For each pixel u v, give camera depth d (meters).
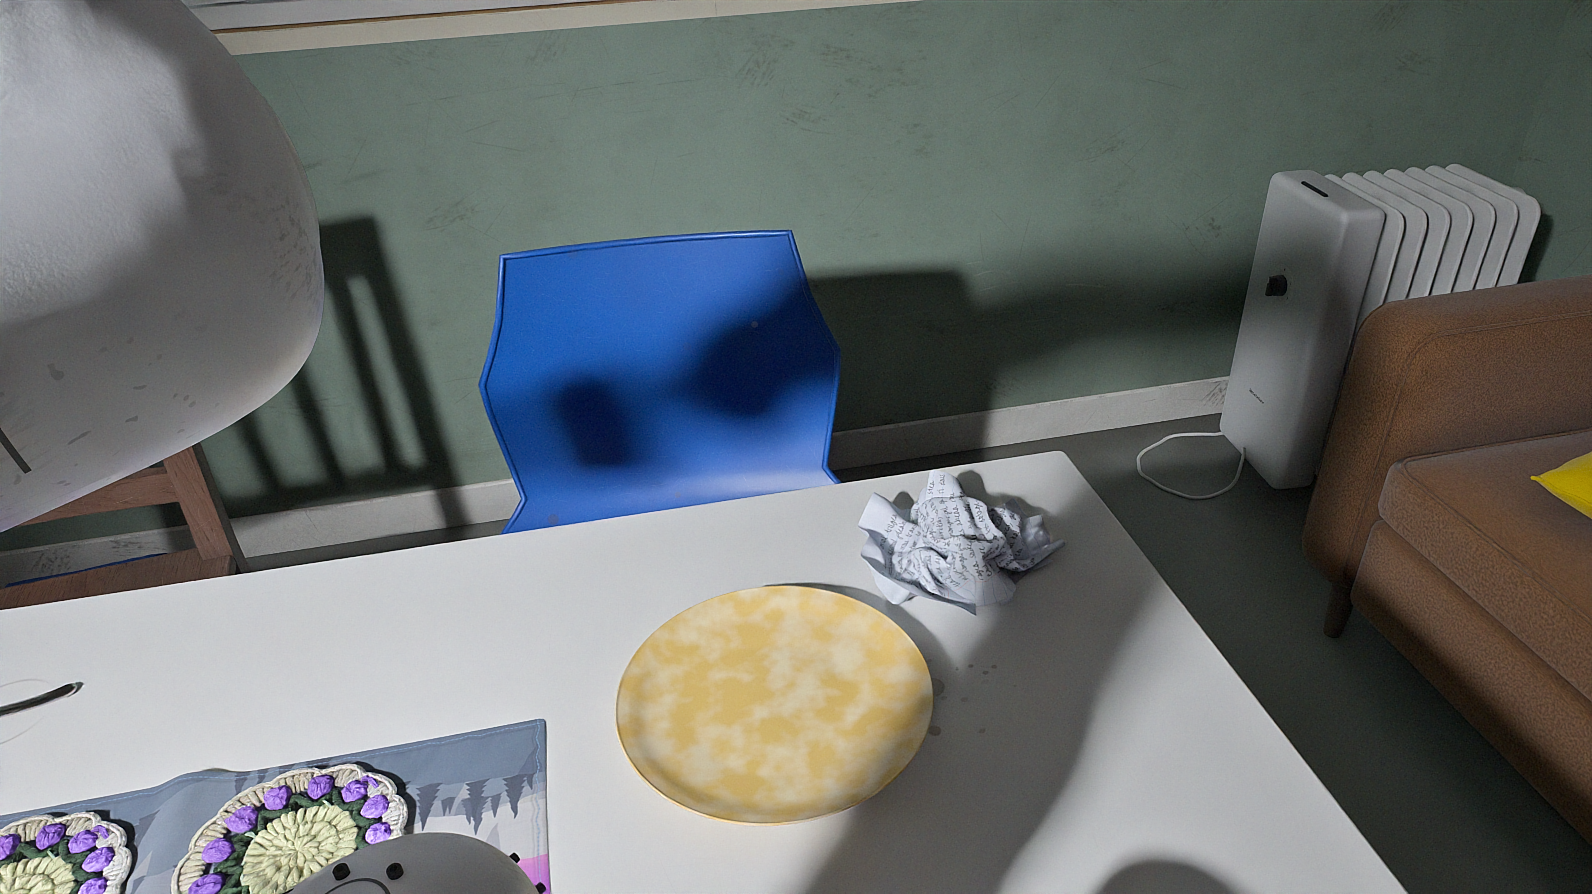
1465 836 1.381
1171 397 2.263
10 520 0.147
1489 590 1.259
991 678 0.672
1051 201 1.968
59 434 0.139
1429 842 1.376
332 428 1.912
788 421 1.271
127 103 0.136
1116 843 0.564
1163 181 1.995
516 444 1.229
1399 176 1.827
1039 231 1.996
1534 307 1.388
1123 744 0.622
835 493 0.855
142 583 1.228
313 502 1.983
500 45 1.631
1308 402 1.830
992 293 2.047
